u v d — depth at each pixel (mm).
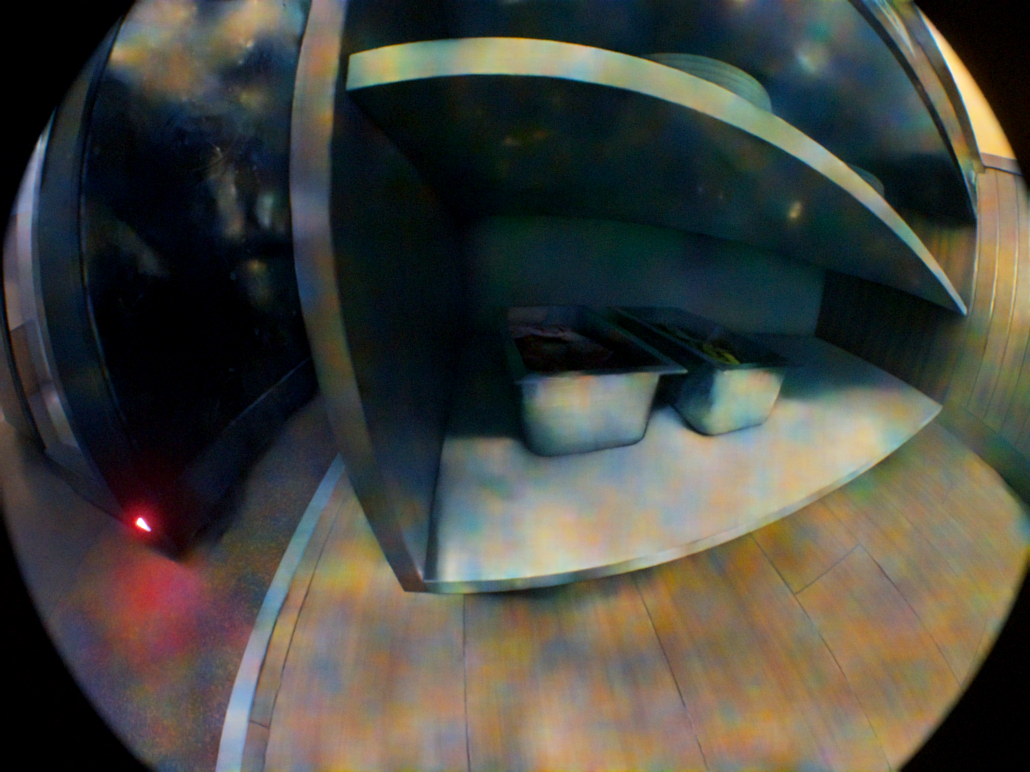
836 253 369
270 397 476
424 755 119
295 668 162
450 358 450
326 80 66
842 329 748
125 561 146
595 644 225
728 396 312
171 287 224
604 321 448
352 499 395
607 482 280
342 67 68
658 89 89
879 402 387
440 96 98
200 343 293
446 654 215
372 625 231
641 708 158
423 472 232
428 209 275
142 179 123
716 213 353
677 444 330
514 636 237
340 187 94
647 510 244
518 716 162
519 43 77
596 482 281
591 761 118
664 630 228
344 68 69
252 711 99
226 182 287
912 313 433
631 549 208
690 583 274
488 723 155
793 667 142
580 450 318
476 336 722
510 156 201
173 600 154
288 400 539
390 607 254
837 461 261
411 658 206
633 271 729
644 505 250
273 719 103
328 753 96
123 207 109
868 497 308
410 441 202
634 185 275
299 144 76
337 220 96
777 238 440
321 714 129
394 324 178
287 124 396
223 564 238
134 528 180
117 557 140
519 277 706
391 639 221
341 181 93
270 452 470
